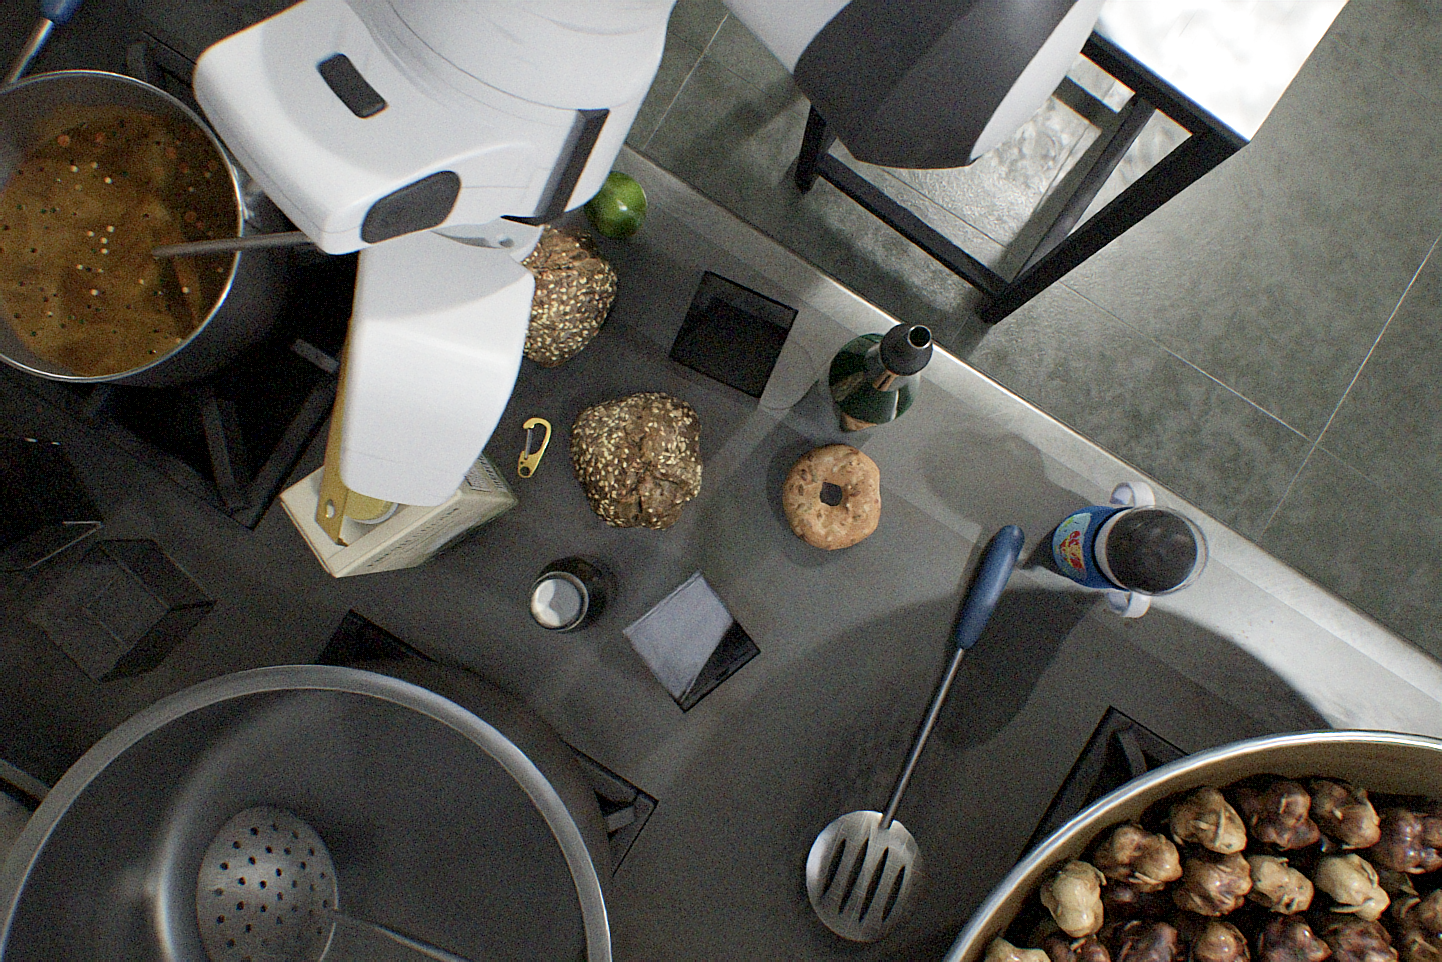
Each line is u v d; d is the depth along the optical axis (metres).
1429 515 1.714
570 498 0.864
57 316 0.756
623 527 0.853
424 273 0.340
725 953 0.858
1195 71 0.882
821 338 0.875
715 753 0.862
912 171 1.703
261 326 0.789
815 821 0.863
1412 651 0.883
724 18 1.700
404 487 0.360
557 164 0.318
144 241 0.760
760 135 1.697
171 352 0.703
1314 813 0.717
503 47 0.282
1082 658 0.874
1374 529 1.710
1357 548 1.709
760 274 0.875
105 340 0.757
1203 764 0.657
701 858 0.859
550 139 0.308
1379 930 0.709
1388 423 1.716
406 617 0.857
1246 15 0.884
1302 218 1.721
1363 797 0.704
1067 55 0.311
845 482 0.851
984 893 0.866
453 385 0.331
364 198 0.282
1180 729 0.875
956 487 0.875
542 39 0.281
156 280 0.759
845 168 1.564
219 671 0.851
